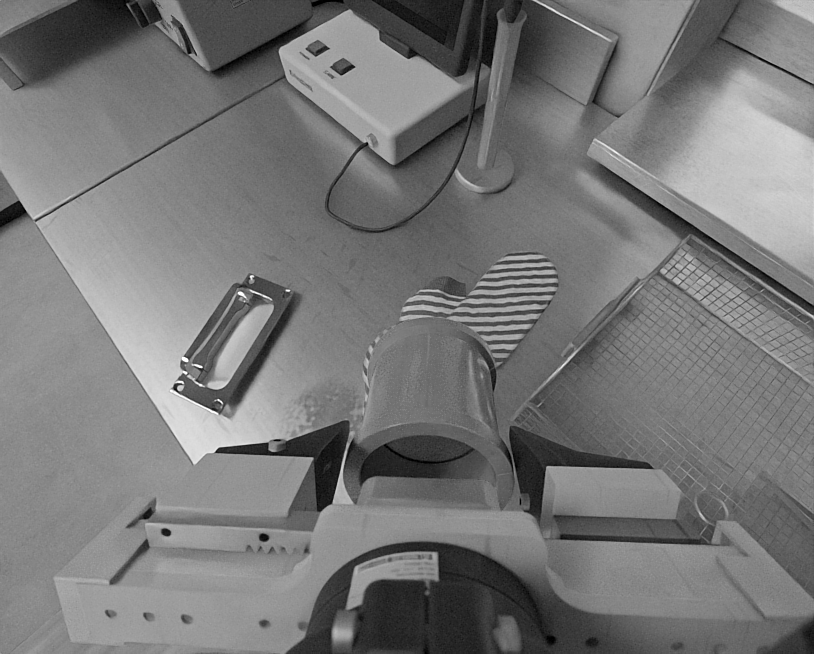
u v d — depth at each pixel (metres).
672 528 0.123
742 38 0.565
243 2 0.587
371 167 0.551
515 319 0.453
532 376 0.429
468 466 0.223
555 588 0.099
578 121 0.577
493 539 0.094
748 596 0.101
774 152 0.495
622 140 0.509
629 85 0.552
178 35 0.589
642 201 0.517
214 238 0.511
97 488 1.272
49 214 0.534
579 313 0.457
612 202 0.518
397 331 0.235
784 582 0.104
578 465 0.142
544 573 0.095
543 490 0.139
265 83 0.627
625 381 0.424
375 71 0.543
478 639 0.061
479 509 0.101
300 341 0.452
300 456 0.145
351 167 0.552
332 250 0.499
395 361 0.218
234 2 0.579
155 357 0.448
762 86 0.542
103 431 1.344
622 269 0.478
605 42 0.513
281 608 0.102
